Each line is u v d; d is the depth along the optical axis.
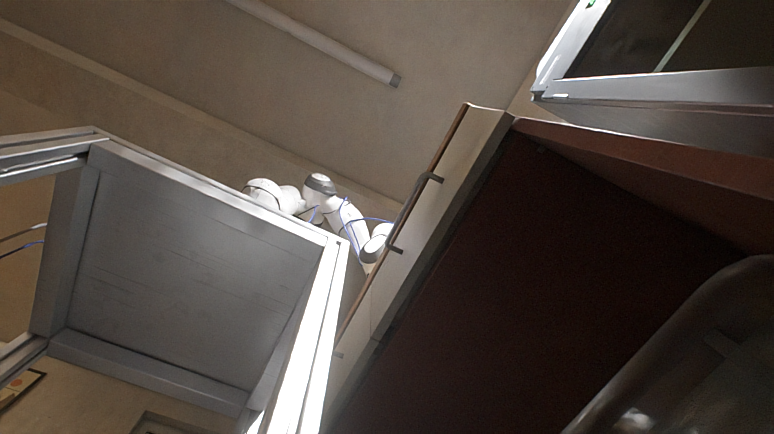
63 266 0.549
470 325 0.528
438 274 0.496
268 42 1.873
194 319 0.630
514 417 0.597
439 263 0.490
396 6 1.813
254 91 1.962
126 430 2.451
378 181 2.151
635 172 0.265
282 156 1.924
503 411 0.592
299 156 2.088
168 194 0.505
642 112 0.541
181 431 2.693
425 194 0.603
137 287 0.605
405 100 1.980
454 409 0.590
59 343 0.603
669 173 0.203
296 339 0.334
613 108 0.597
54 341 0.602
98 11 1.820
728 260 0.488
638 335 0.535
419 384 0.570
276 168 1.898
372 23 1.841
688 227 0.470
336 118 2.015
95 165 0.490
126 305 0.619
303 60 1.905
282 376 0.297
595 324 0.527
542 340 0.538
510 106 1.960
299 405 0.280
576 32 0.786
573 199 0.456
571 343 0.540
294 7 1.814
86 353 0.610
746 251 0.450
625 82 0.548
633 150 0.232
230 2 1.747
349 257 2.340
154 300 0.615
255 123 2.025
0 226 2.257
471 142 0.491
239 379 0.681
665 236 0.475
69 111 1.789
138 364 0.635
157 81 1.942
